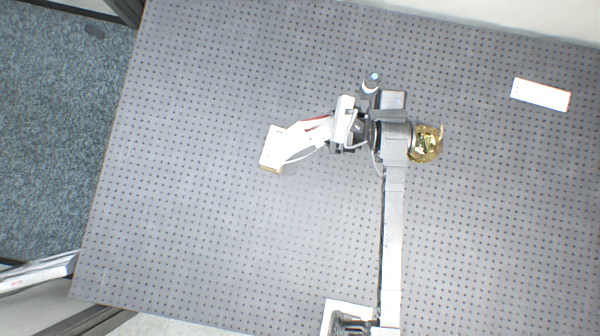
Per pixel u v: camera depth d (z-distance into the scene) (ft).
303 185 3.916
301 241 3.854
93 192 6.729
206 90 4.023
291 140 2.508
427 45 4.086
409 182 3.924
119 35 7.047
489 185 3.923
